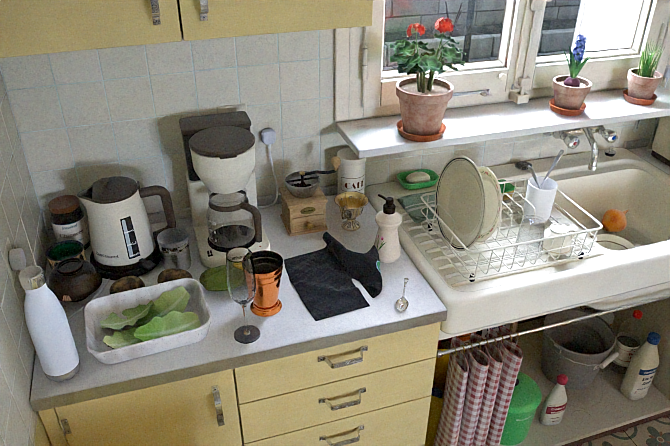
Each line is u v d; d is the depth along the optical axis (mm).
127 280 1415
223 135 1451
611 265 1540
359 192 1699
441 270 1539
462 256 1592
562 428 2032
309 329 1351
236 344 1308
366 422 1564
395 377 1508
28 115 1465
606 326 2187
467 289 1475
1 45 1092
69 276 1370
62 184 1581
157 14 1121
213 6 1178
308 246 1624
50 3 1084
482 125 1731
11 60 1390
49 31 1107
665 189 1948
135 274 1494
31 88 1437
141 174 1638
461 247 1528
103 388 1207
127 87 1508
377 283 1467
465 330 1471
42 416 1221
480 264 1445
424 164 1922
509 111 1824
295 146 1744
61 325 1146
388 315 1393
